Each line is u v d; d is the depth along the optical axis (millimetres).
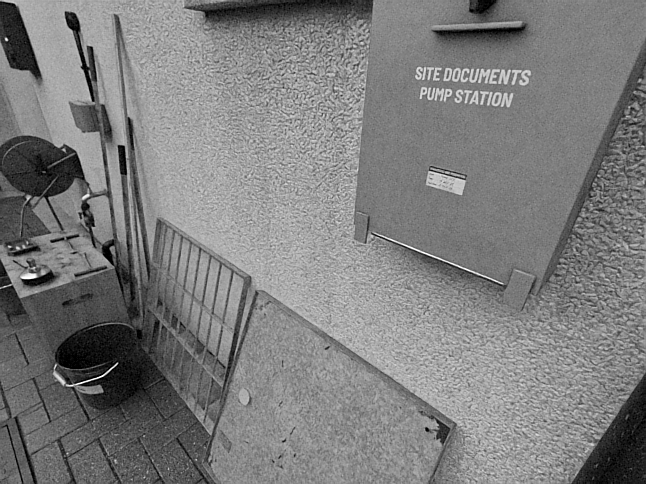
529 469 645
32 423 1342
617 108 339
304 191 829
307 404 956
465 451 739
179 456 1247
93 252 1614
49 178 2176
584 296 490
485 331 615
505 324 584
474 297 610
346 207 751
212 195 1160
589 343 506
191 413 1398
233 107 921
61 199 3373
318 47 666
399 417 788
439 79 431
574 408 554
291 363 1002
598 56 328
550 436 597
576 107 350
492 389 643
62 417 1365
